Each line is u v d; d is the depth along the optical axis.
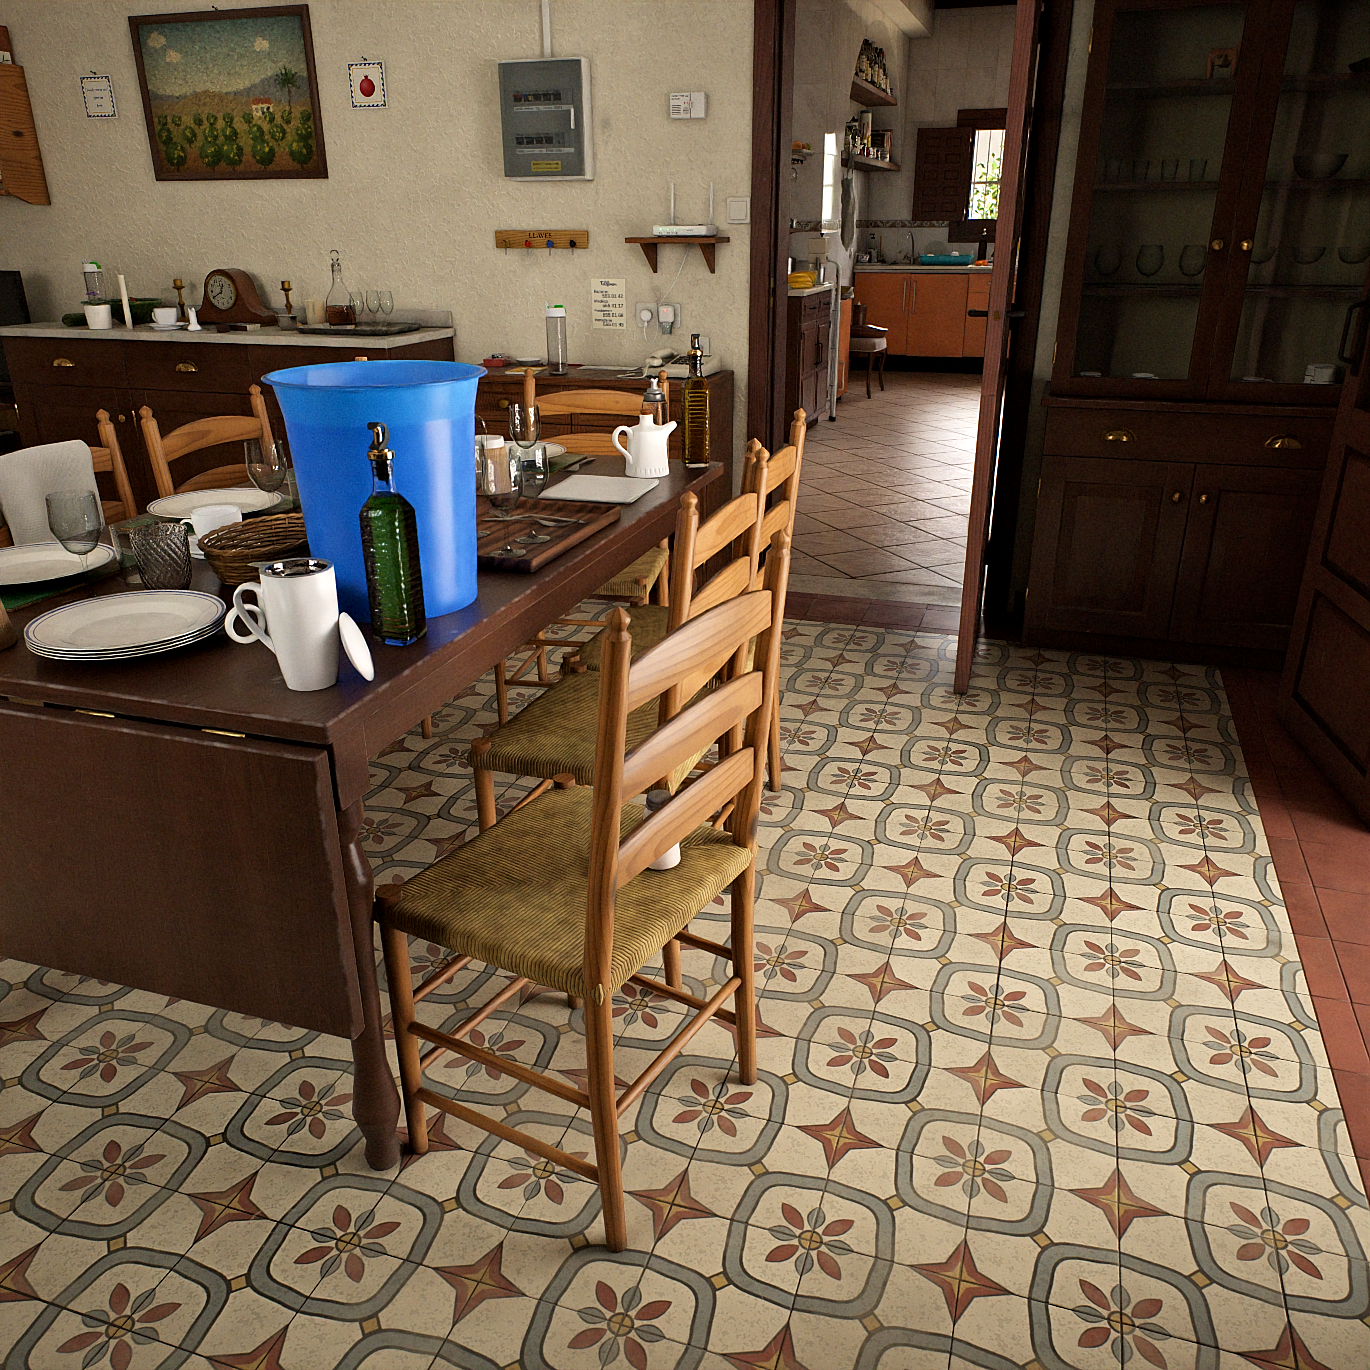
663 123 3.804
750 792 1.633
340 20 4.022
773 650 1.541
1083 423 3.369
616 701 1.217
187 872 1.423
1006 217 2.837
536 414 3.161
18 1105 1.805
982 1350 1.406
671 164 3.843
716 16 3.635
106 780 1.408
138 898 1.470
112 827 1.436
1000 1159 1.690
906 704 3.273
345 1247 1.552
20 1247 1.555
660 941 1.484
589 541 2.039
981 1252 1.538
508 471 2.408
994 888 2.372
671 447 3.852
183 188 4.456
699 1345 1.413
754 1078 1.835
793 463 2.414
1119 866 2.450
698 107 3.716
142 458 4.427
